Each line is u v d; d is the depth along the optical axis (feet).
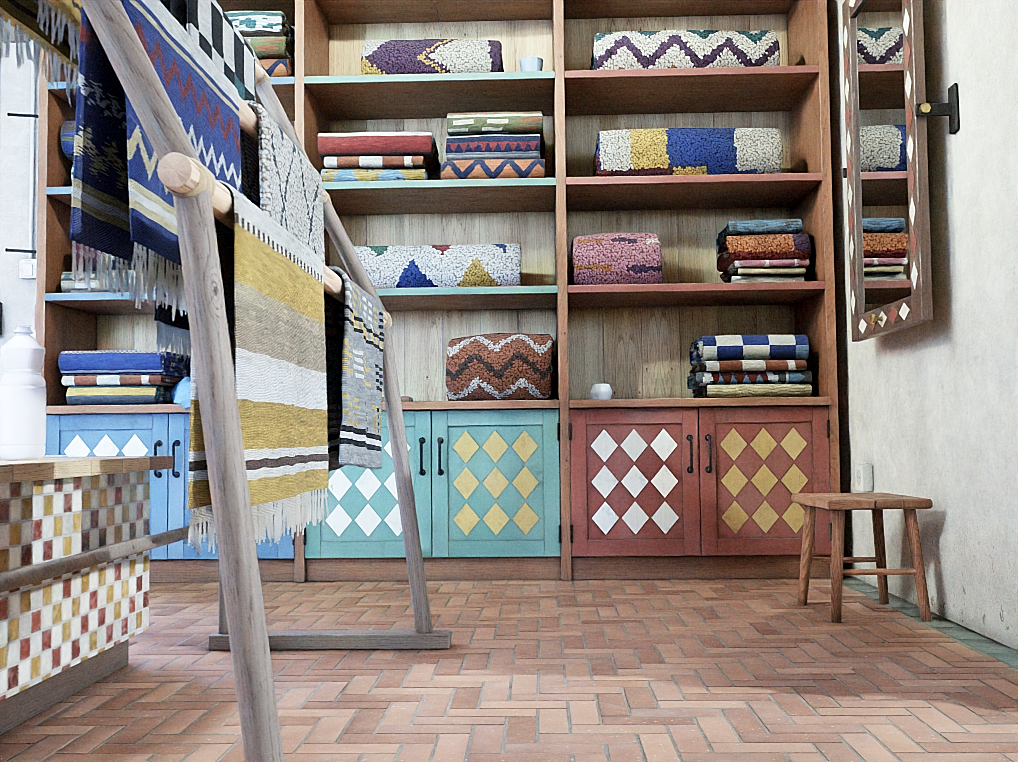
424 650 8.154
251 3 13.203
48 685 6.502
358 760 5.403
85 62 4.321
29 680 6.060
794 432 11.991
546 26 13.810
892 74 9.685
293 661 7.825
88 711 6.438
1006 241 8.004
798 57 13.151
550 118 13.741
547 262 13.640
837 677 7.114
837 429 11.968
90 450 12.253
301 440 5.184
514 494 12.066
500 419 12.093
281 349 4.758
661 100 13.145
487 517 12.052
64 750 5.610
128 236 4.757
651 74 12.247
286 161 6.836
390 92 12.731
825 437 11.961
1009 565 8.016
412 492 8.324
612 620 9.392
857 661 7.605
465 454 12.099
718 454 12.015
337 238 8.418
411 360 13.627
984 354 8.421
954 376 9.037
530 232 13.668
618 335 13.558
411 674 7.328
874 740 5.644
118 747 5.667
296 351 5.078
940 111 8.930
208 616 9.859
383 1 13.185
